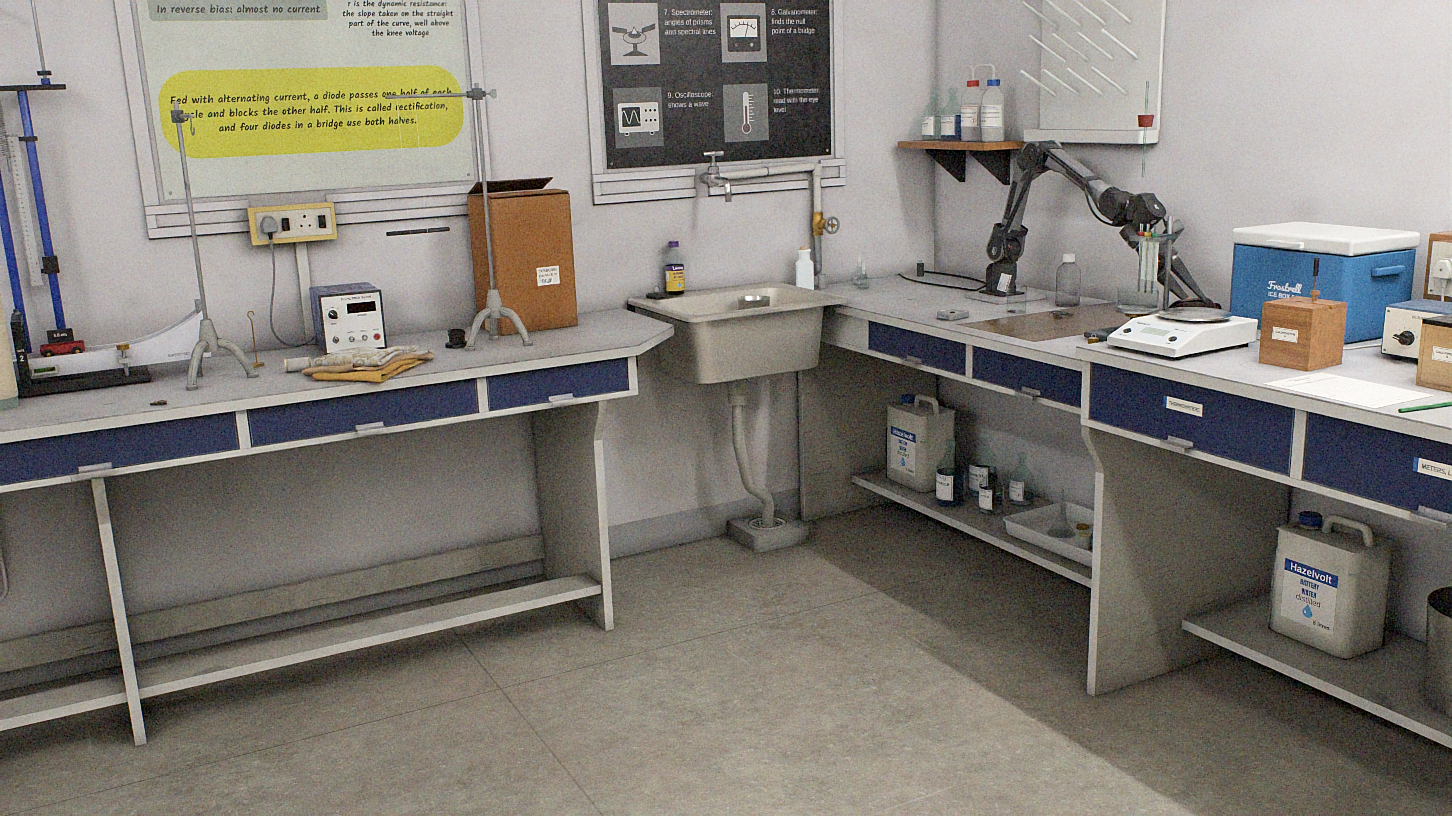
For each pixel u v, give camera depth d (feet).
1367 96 8.445
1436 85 8.018
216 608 10.053
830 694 8.998
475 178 10.471
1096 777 7.798
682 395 11.826
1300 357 7.247
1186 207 9.933
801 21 11.611
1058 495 11.756
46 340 9.201
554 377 9.380
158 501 9.795
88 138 9.067
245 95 9.492
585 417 9.907
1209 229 9.765
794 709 8.798
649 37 10.935
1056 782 7.758
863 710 8.748
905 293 11.532
